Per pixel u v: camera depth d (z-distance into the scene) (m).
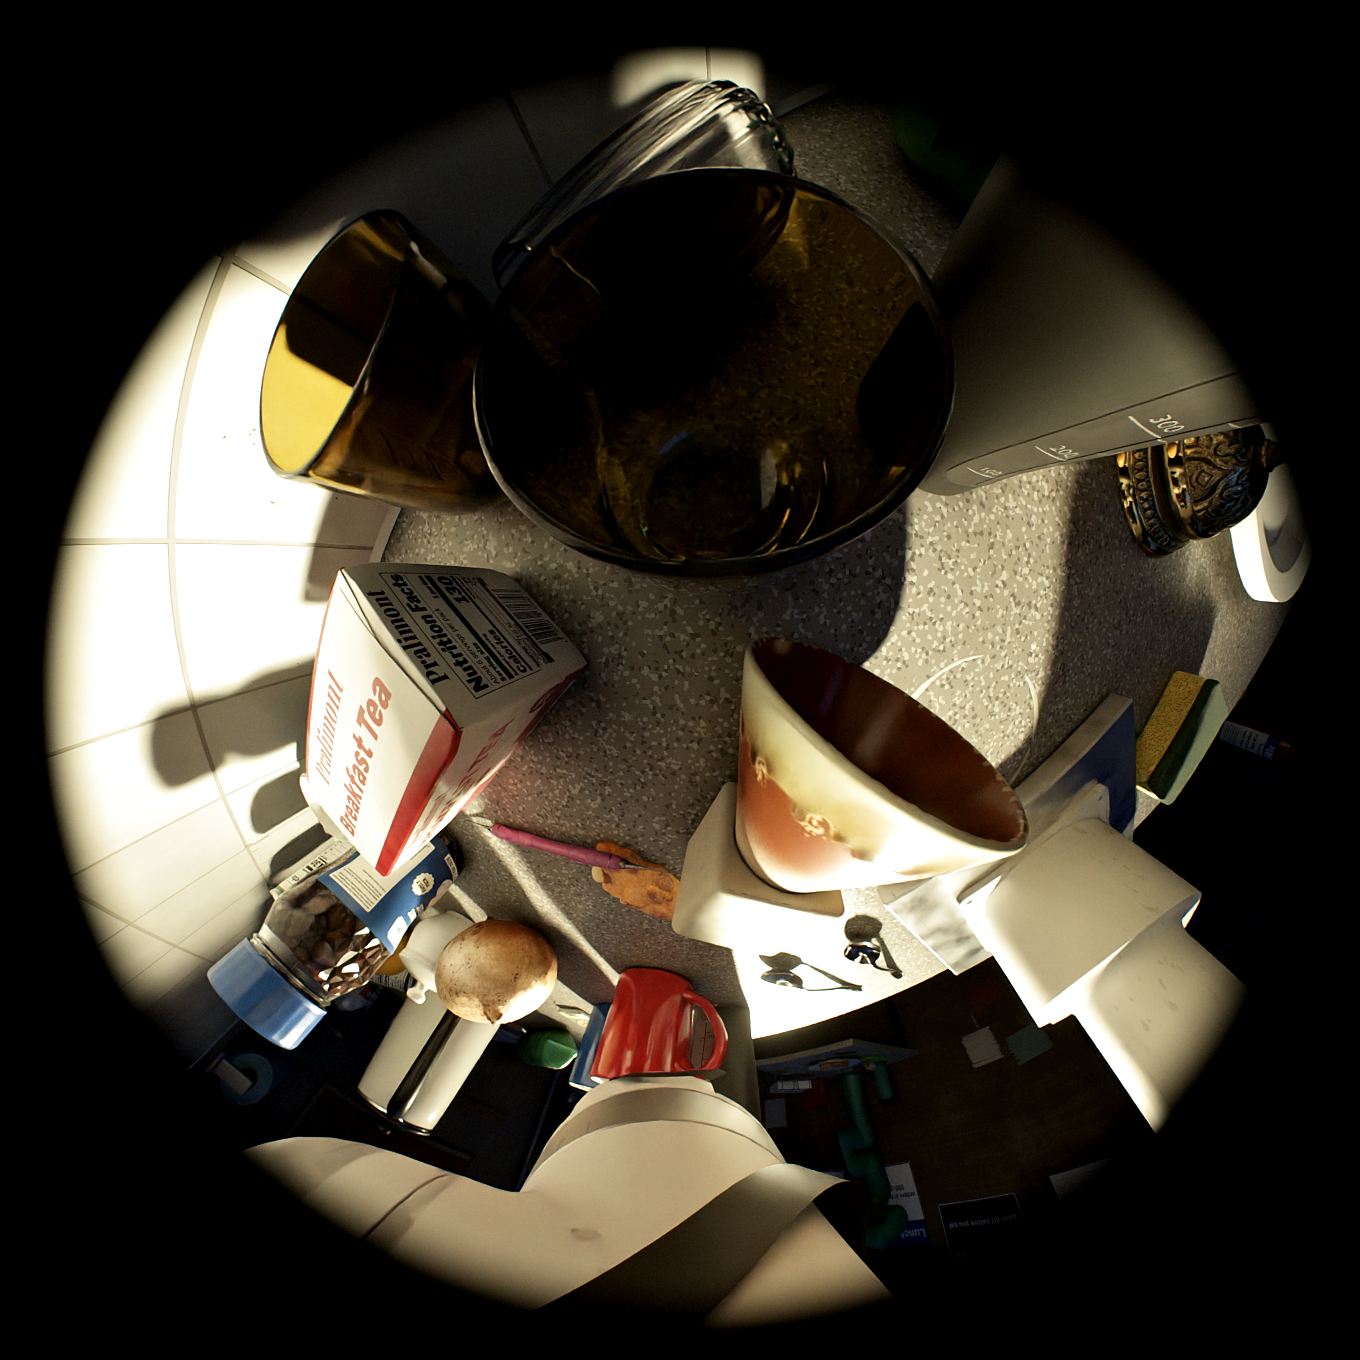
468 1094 0.679
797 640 0.111
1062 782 0.106
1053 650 0.102
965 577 0.101
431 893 0.154
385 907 0.120
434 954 0.184
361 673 0.059
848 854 0.053
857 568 0.108
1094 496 0.074
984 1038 0.595
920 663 0.115
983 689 0.114
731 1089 0.055
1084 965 0.059
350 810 0.082
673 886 0.163
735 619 0.120
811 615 0.116
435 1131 0.471
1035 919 0.093
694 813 0.152
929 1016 0.830
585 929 0.205
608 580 0.121
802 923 0.089
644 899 0.169
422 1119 0.130
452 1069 0.193
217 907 0.091
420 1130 0.121
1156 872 0.057
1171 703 0.084
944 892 0.136
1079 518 0.080
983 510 0.091
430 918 0.215
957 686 0.116
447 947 0.158
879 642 0.115
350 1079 0.431
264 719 0.104
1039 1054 0.407
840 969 0.194
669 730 0.138
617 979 0.233
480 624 0.085
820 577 0.111
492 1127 0.610
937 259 0.052
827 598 0.113
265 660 0.091
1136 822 0.121
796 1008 0.227
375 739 0.066
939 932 0.149
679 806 0.151
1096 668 0.099
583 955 0.223
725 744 0.137
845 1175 0.449
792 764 0.055
